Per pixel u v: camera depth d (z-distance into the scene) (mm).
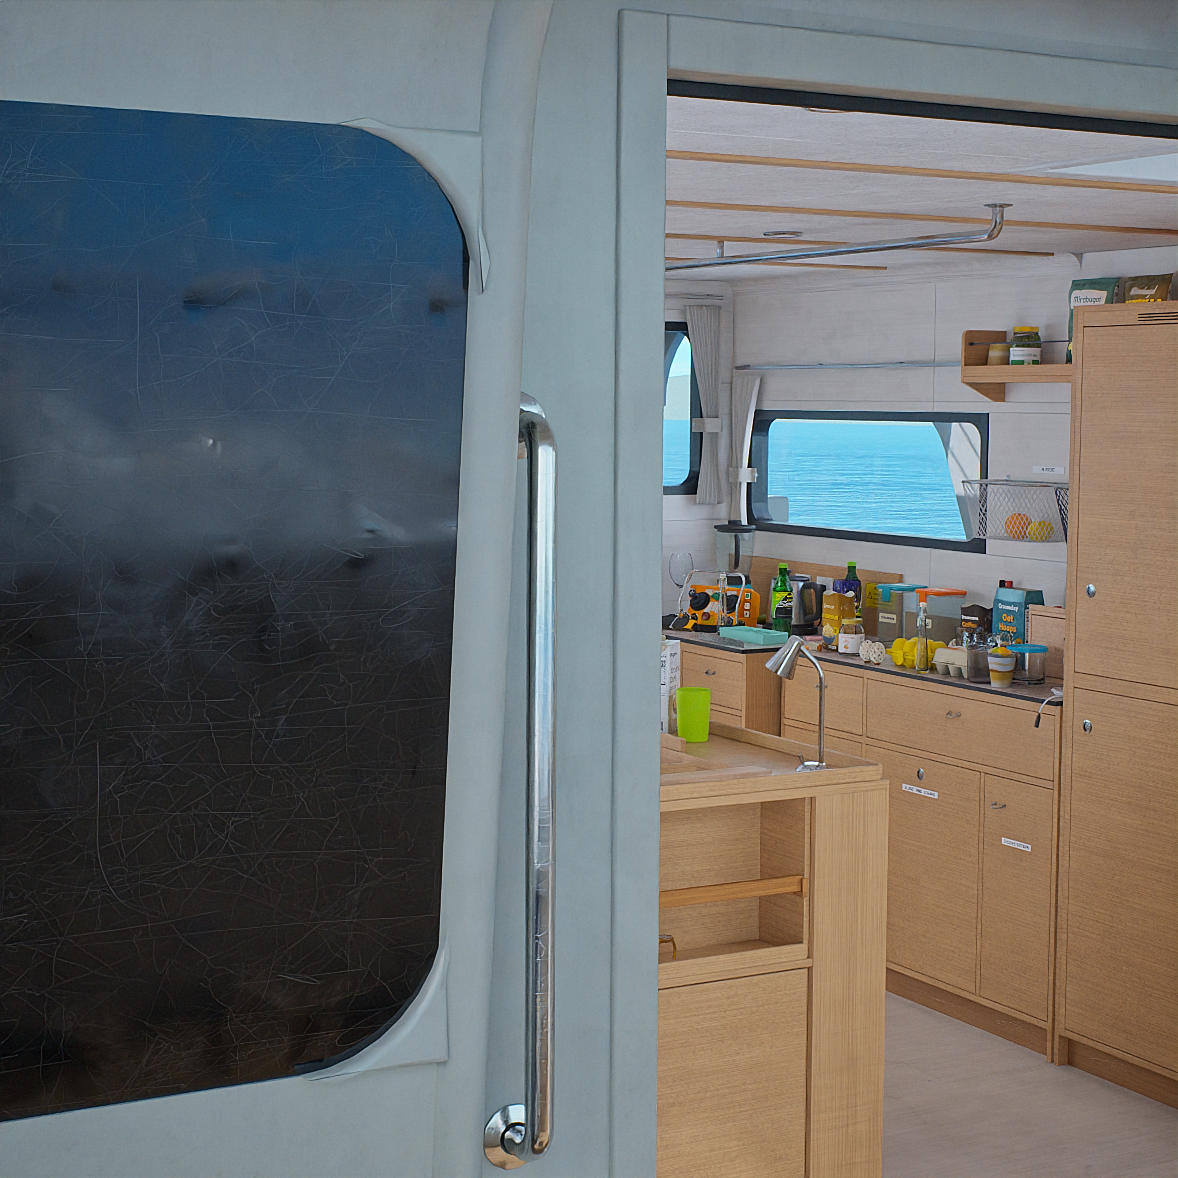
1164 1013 4882
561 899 1806
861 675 5865
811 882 3904
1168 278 5334
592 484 1788
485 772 1686
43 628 1512
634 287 1786
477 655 1666
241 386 1550
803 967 3910
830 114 2972
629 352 1789
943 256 5881
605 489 1795
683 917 3960
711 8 1808
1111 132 2090
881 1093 4008
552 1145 1820
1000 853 5372
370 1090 1703
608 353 1786
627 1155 1851
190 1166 1639
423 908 1701
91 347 1492
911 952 5711
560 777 1796
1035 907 5262
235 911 1623
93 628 1529
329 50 1528
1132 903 4961
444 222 1604
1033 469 5898
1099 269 5642
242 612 1582
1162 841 4868
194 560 1557
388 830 1674
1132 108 2033
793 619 6541
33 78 1436
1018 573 5972
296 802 1631
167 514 1541
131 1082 1607
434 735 1678
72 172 1464
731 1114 3846
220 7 1479
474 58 1581
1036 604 5688
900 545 6453
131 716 1555
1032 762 5252
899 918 5752
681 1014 3777
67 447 1497
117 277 1492
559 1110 1821
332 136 1549
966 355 5916
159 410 1524
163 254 1505
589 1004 1827
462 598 1660
